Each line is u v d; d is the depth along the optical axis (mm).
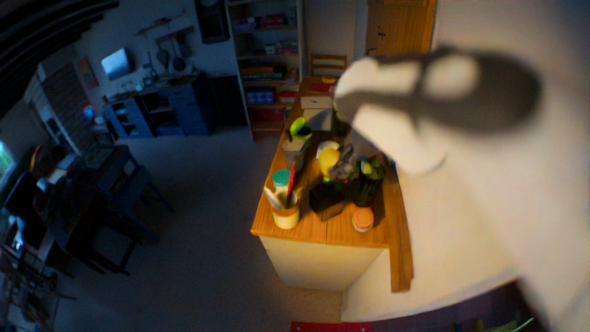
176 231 1558
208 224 1606
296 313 1106
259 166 2054
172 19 1598
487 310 814
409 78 107
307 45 1767
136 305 1060
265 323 1063
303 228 577
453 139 77
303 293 1199
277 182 616
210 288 1227
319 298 1167
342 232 558
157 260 1357
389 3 456
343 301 1097
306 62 1911
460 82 67
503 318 699
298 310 1119
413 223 431
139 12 1465
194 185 1925
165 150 2397
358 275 820
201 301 1155
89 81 2238
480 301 889
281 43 1518
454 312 910
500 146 50
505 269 121
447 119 73
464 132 66
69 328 678
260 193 1812
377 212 593
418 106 93
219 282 1262
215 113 2557
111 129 2623
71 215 789
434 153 201
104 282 1138
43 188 1188
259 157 2149
